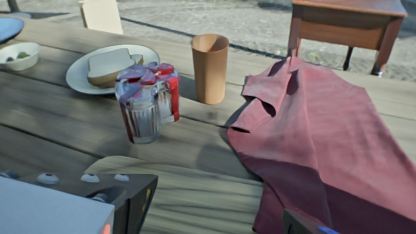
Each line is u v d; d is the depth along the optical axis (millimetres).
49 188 71
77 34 795
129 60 584
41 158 415
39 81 591
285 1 3777
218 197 337
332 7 1058
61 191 71
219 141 442
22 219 55
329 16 1089
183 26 3065
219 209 324
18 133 460
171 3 3738
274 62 653
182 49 712
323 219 305
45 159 414
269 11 3452
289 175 360
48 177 75
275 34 2870
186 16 3322
